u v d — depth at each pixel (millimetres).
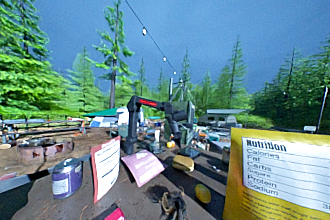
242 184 172
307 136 148
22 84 4595
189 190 284
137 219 200
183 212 205
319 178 133
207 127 6656
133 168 322
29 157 1552
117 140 331
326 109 10692
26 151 1532
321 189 131
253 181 163
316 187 133
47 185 278
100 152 243
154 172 320
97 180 234
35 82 5407
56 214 202
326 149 137
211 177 351
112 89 9841
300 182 137
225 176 361
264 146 163
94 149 221
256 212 157
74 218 196
